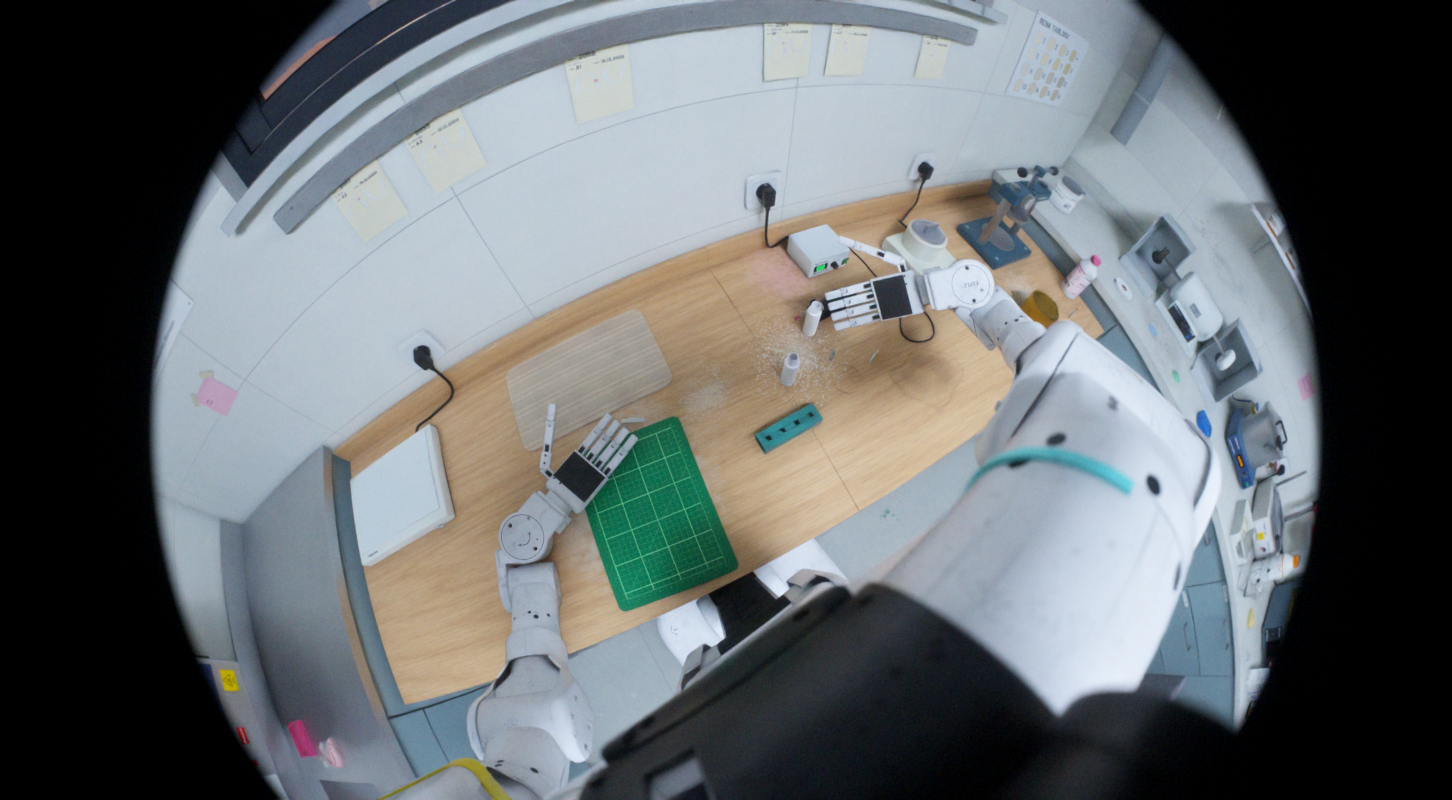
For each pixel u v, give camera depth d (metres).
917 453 0.710
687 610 0.993
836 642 0.090
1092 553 0.069
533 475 0.690
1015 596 0.073
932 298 0.579
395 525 0.605
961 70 0.546
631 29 0.325
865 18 0.394
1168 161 0.561
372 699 0.425
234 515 0.456
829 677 0.080
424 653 0.551
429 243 0.461
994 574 0.081
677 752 0.080
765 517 0.670
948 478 1.507
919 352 0.789
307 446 0.565
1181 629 0.676
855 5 0.366
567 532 0.655
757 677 0.099
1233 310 0.553
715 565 0.638
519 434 0.718
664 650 1.280
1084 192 0.930
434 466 0.654
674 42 0.376
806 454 0.709
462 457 0.699
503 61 0.283
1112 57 0.446
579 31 0.297
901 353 0.786
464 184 0.418
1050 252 0.933
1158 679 0.617
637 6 0.301
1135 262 0.841
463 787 0.110
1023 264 0.913
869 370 0.770
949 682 0.063
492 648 0.571
